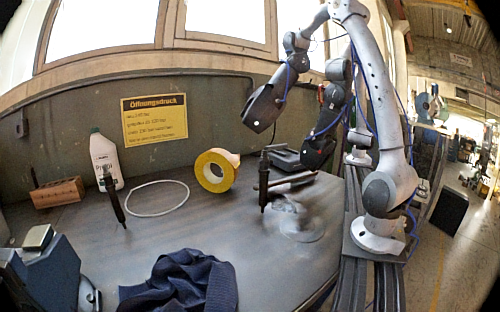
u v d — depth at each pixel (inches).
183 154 30.60
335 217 14.97
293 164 25.74
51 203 11.87
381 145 8.45
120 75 20.27
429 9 65.79
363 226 9.56
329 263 9.81
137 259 9.56
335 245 11.43
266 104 17.09
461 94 105.96
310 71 48.28
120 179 19.57
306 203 17.83
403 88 138.99
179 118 28.28
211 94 30.60
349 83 14.72
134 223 13.52
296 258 10.70
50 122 14.01
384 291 5.31
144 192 19.54
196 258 10.23
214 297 6.69
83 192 16.59
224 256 11.07
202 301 7.14
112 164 18.18
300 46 15.99
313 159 19.22
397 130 7.46
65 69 13.39
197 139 31.47
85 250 8.51
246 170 27.49
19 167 9.64
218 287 7.26
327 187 21.22
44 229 4.23
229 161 18.63
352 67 12.82
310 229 13.69
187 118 29.29
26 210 8.38
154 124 25.98
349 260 8.16
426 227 44.80
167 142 28.29
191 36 26.45
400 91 143.77
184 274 8.98
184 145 30.29
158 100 25.26
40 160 13.54
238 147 37.21
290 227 14.16
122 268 8.35
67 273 4.27
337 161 67.30
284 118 42.84
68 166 17.85
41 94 11.27
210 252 11.37
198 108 29.95
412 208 46.98
